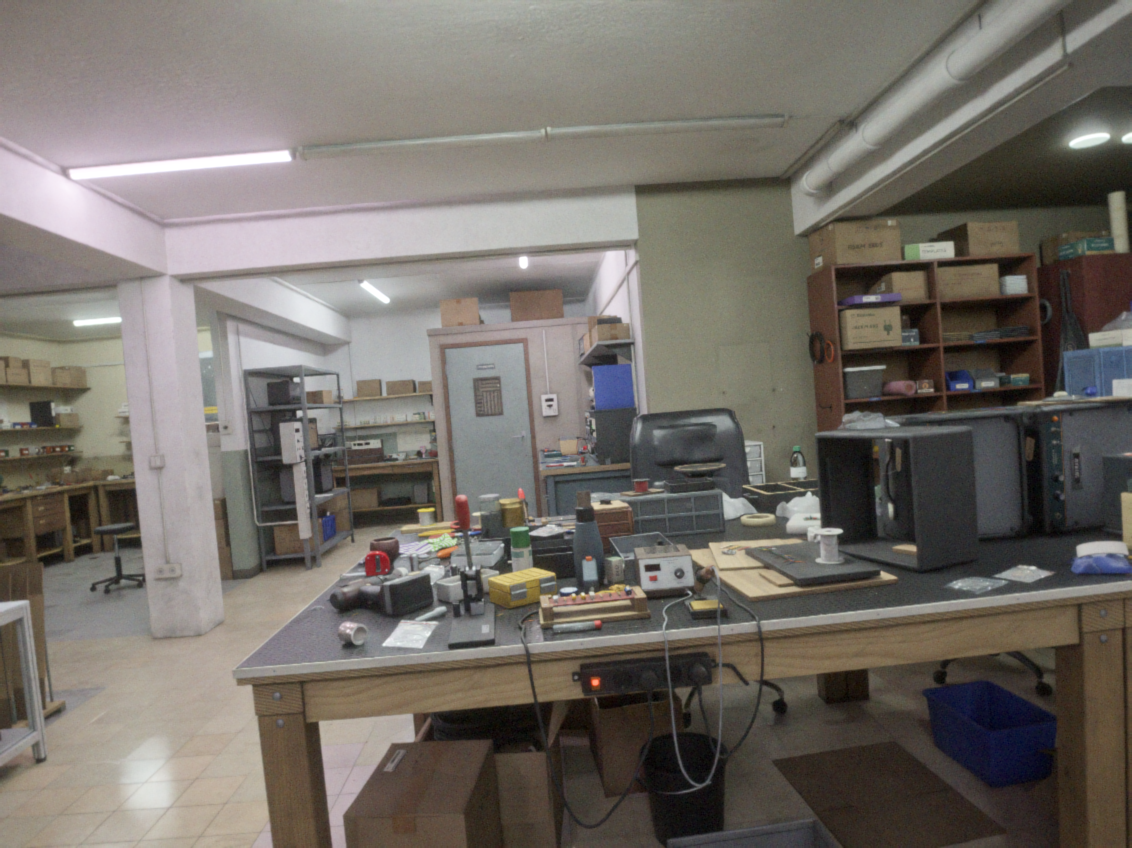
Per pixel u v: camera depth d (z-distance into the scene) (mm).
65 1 2149
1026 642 1414
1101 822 1423
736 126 3595
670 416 3292
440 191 4413
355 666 1323
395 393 8913
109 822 2346
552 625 1422
